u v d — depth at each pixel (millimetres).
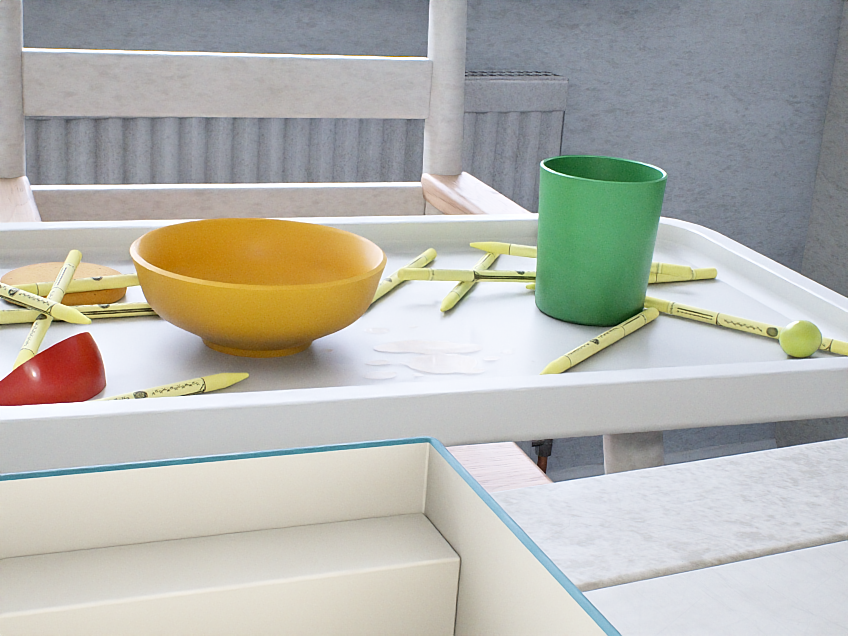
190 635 329
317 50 1783
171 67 974
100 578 328
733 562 435
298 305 586
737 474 497
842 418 2215
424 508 373
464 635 352
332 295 592
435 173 1056
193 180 1668
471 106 1804
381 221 801
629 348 669
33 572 328
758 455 514
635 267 690
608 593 407
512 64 1916
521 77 1829
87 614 317
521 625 319
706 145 2109
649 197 679
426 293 731
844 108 2158
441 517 362
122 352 615
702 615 399
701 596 410
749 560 434
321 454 357
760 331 698
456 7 1026
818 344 668
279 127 1696
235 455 349
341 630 344
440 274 723
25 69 942
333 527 361
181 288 585
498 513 329
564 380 571
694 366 599
